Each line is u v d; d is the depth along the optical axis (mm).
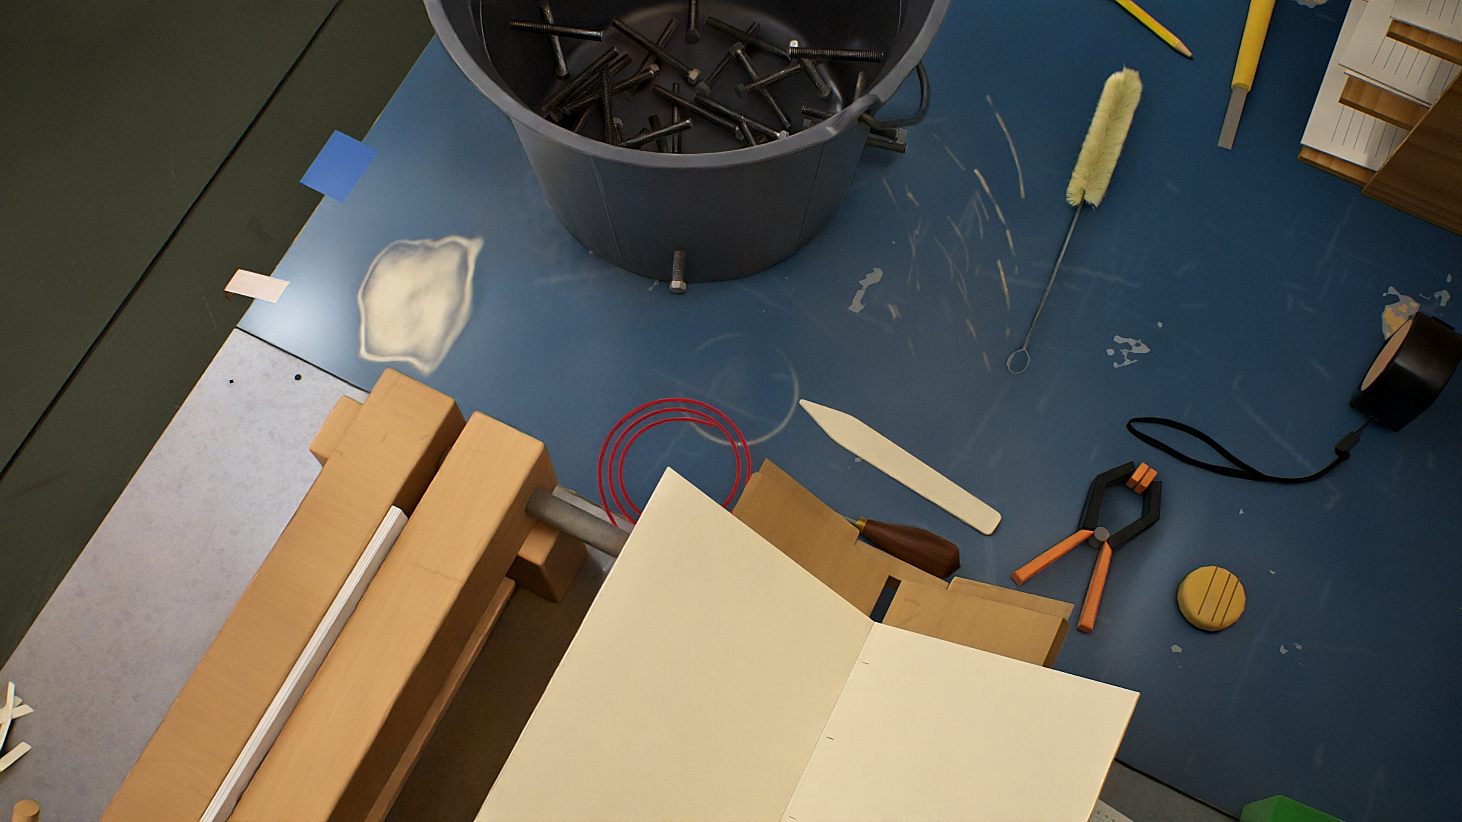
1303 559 941
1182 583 924
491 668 914
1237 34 1082
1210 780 892
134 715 902
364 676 742
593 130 1047
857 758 789
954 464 963
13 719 901
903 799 757
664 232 920
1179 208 1031
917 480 954
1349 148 1037
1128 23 1085
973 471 961
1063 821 697
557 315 999
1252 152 1047
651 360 988
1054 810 703
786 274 1011
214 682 740
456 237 1020
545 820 713
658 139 1005
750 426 971
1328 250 1020
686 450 965
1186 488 958
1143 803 887
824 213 986
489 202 1030
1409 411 937
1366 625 926
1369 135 1041
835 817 776
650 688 747
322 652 744
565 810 719
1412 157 978
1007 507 952
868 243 1020
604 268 1012
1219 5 1091
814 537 812
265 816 717
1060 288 1008
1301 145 1049
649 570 747
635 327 996
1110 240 1021
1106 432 971
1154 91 1064
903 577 850
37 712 903
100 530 944
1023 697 749
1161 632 924
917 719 780
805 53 940
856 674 822
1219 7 1090
